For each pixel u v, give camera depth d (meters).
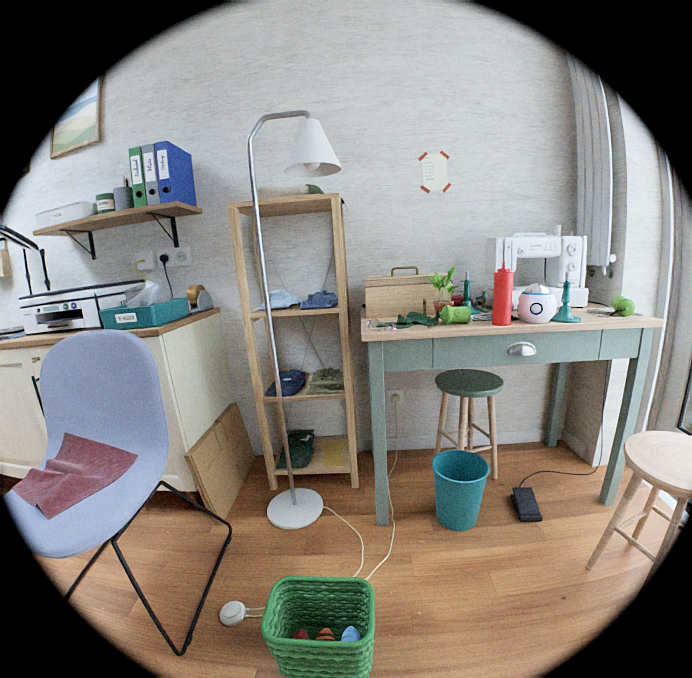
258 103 1.269
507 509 1.220
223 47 1.198
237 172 1.351
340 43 1.192
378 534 1.162
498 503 1.258
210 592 0.946
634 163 1.041
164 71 1.224
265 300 1.071
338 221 1.121
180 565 1.046
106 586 0.934
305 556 1.083
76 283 1.502
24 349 1.076
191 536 1.180
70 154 1.323
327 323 1.526
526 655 0.689
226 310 1.522
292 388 1.338
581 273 1.185
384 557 1.061
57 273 1.489
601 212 1.176
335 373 1.502
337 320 1.521
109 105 1.261
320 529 1.202
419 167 1.328
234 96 1.261
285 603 0.798
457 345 1.002
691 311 1.054
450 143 1.296
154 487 0.807
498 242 1.174
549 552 1.000
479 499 1.109
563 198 1.337
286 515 1.250
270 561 1.066
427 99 1.249
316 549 1.111
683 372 1.113
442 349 1.007
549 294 0.937
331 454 1.510
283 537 1.171
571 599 0.820
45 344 1.062
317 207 1.261
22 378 1.116
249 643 0.788
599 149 1.112
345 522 1.230
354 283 1.471
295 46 1.198
